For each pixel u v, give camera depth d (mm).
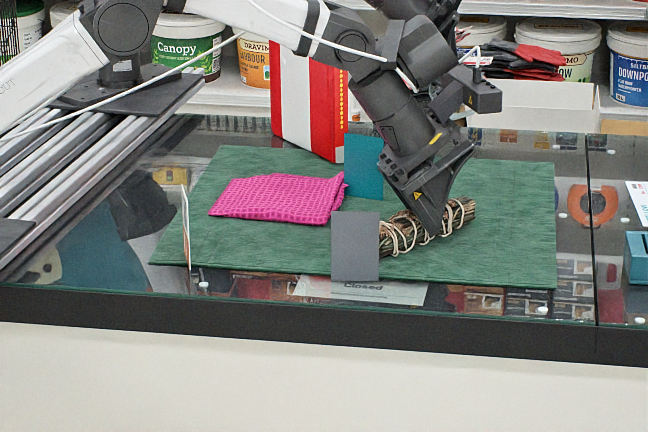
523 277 1607
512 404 1596
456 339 1540
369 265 1594
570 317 1542
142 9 1498
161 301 1577
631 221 1785
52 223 1779
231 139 2062
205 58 5096
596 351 1521
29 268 1658
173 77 2165
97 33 1500
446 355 1584
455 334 1538
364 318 1547
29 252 1699
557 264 1667
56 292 1593
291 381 1627
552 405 1589
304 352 1610
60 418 1696
